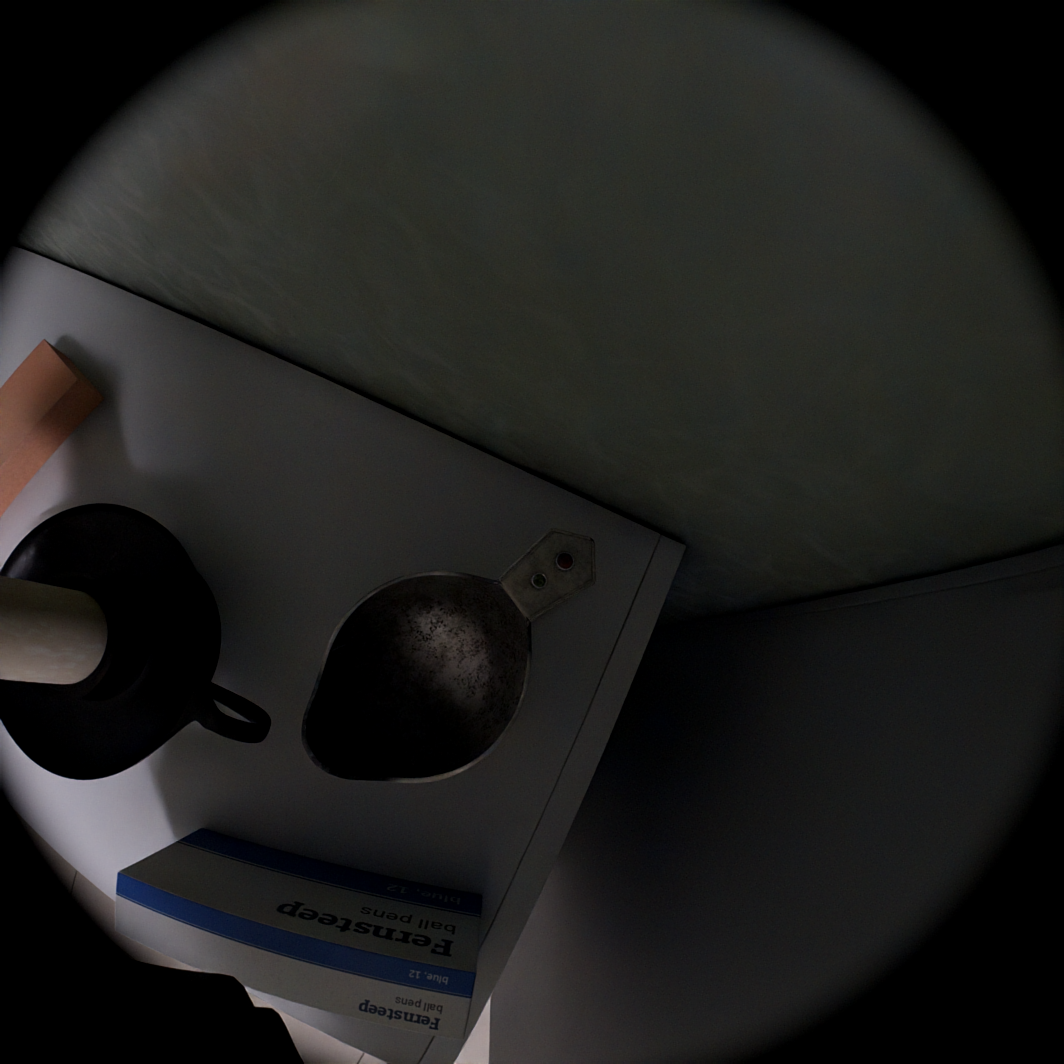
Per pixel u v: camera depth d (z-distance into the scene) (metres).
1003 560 0.156
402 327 0.213
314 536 0.280
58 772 0.204
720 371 0.151
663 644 0.511
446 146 0.118
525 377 0.206
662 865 0.294
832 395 0.137
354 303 0.211
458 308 0.182
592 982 0.294
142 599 0.239
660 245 0.119
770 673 0.284
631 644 0.274
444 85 0.102
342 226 0.165
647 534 0.290
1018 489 0.130
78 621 0.198
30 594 0.178
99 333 0.306
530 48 0.087
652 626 0.277
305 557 0.277
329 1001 0.166
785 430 0.162
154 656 0.233
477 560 0.281
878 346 0.115
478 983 0.229
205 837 0.229
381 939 0.182
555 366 0.189
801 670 0.255
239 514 0.281
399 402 0.295
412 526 0.284
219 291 0.260
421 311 0.195
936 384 0.115
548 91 0.095
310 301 0.227
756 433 0.170
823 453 0.163
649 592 0.281
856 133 0.076
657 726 0.420
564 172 0.112
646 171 0.103
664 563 0.286
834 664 0.230
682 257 0.120
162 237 0.227
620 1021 0.238
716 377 0.154
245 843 0.236
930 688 0.166
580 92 0.092
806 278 0.108
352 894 0.212
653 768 0.385
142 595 0.240
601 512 0.291
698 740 0.333
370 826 0.245
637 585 0.282
